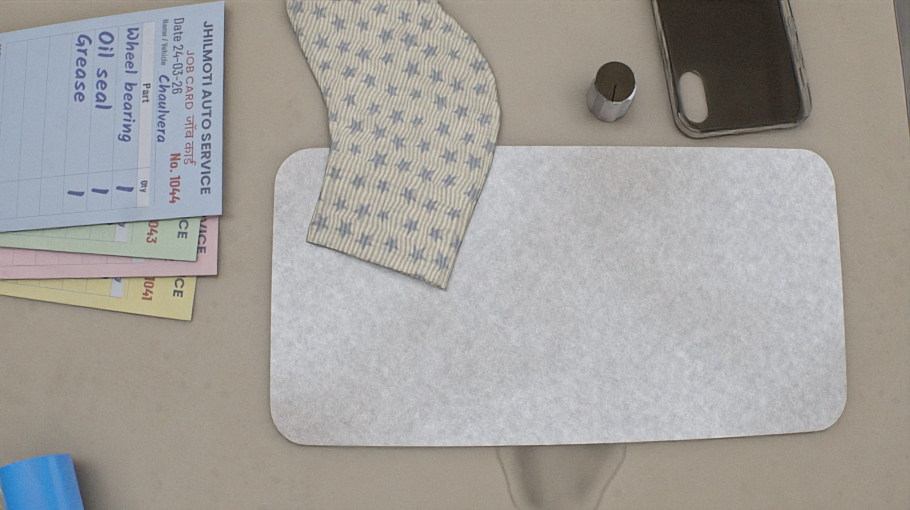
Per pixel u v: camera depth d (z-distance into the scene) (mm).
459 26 468
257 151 461
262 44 472
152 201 449
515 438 433
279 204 453
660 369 439
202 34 465
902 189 459
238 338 445
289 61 470
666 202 453
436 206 447
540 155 457
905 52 1429
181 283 448
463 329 442
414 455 435
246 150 461
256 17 474
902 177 460
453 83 464
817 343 440
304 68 469
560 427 434
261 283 449
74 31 465
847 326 446
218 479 432
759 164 457
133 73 462
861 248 453
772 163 457
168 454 434
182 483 432
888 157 462
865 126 465
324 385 437
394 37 468
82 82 461
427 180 448
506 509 430
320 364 439
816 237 450
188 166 452
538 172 456
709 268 447
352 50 467
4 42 465
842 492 431
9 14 476
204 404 439
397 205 446
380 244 442
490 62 470
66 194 450
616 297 445
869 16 476
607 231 450
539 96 466
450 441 433
